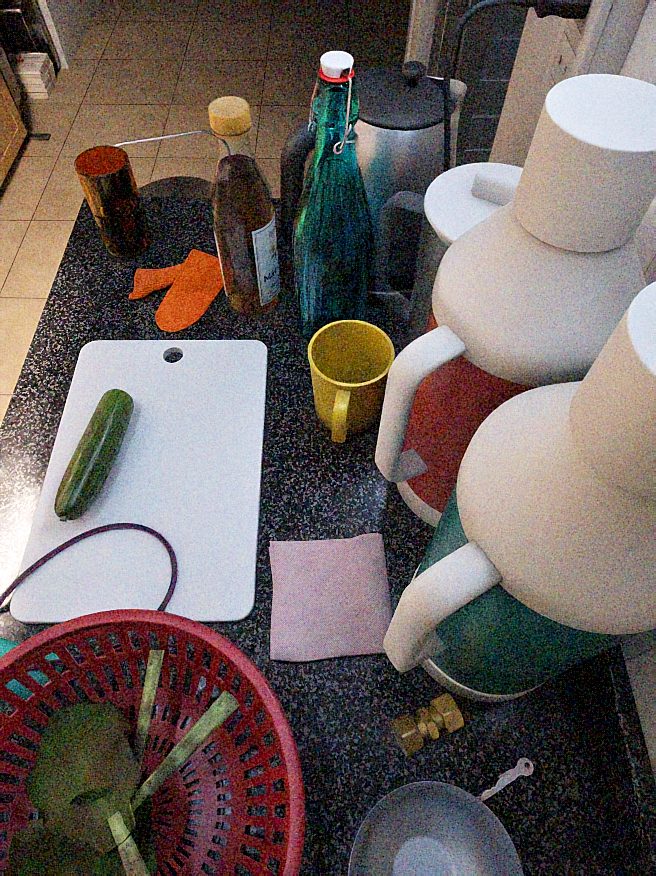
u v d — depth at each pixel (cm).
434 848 43.7
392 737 48.2
